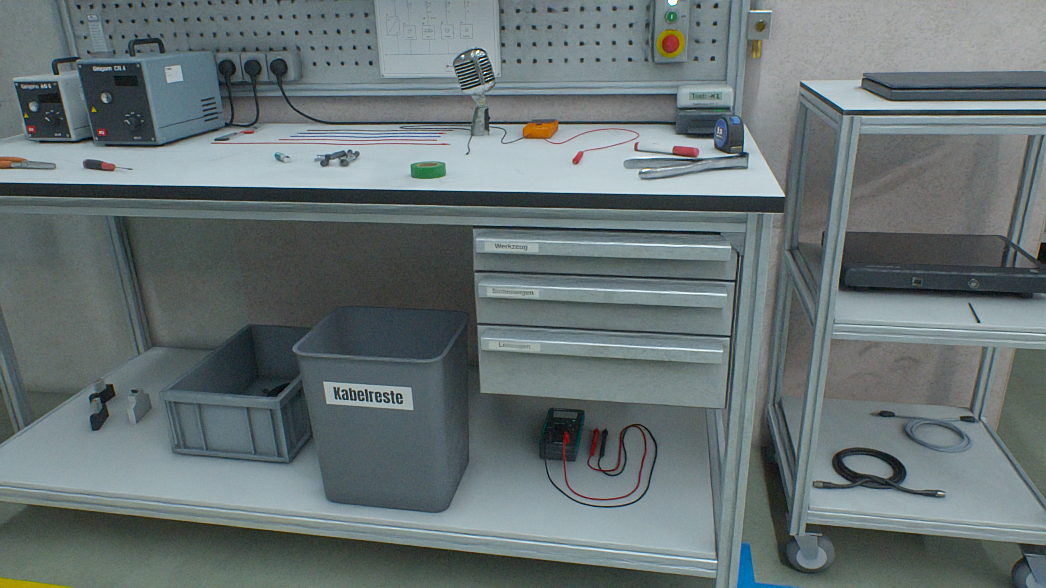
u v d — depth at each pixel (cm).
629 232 123.6
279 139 173.2
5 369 203.3
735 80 175.5
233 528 184.6
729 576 143.5
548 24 178.5
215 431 175.5
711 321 126.3
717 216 119.0
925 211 181.1
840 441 177.3
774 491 192.7
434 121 195.4
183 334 234.9
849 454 171.3
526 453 176.0
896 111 125.0
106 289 234.1
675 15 167.5
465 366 162.2
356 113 198.5
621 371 132.8
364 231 210.5
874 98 137.9
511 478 166.9
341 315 167.5
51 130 175.8
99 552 177.7
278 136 178.7
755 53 168.9
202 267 224.7
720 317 125.8
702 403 132.1
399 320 166.6
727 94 164.1
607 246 121.4
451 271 210.1
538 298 126.9
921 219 181.9
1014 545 171.7
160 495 164.5
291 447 176.5
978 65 167.8
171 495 164.4
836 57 172.5
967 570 164.7
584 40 178.3
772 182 121.4
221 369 195.0
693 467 169.0
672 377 131.4
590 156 145.6
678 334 128.8
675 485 162.9
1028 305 143.0
